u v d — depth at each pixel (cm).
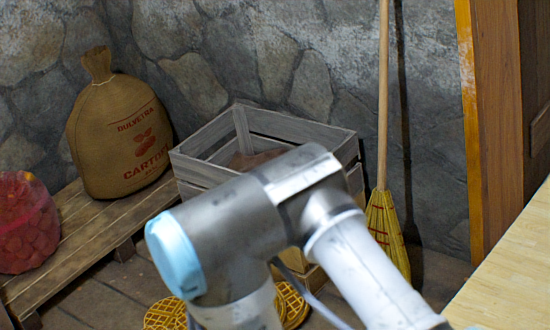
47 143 297.6
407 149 237.1
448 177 231.5
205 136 259.7
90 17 298.4
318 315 236.9
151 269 269.3
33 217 256.0
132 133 277.3
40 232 262.9
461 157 224.2
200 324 72.6
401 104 229.6
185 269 65.2
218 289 67.4
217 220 66.6
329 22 231.4
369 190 257.4
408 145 235.9
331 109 249.8
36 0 278.3
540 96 248.3
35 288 255.2
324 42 236.8
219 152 266.5
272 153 266.5
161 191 289.9
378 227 223.5
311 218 68.8
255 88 268.2
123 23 298.9
